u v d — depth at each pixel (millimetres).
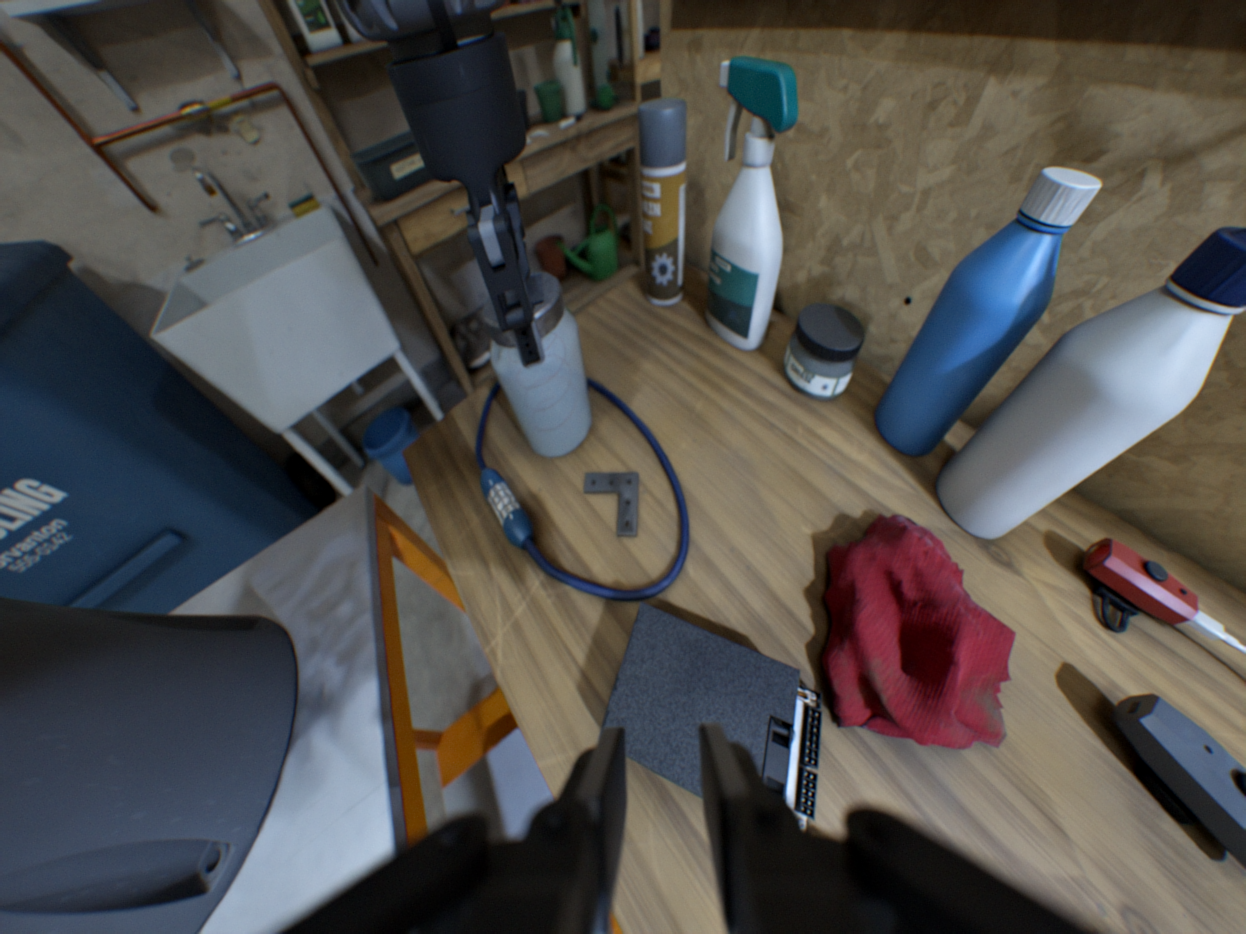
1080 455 192
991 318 218
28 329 572
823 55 287
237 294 773
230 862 195
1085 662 215
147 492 707
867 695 213
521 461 364
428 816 880
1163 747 165
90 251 823
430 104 155
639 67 1419
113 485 658
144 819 165
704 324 460
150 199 863
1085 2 175
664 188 382
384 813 214
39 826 134
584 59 1580
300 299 877
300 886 194
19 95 659
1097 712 200
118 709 166
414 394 1754
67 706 150
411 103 156
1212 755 154
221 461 943
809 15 279
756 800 53
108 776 156
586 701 242
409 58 146
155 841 170
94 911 148
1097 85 185
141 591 773
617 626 268
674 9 363
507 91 171
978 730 194
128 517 698
